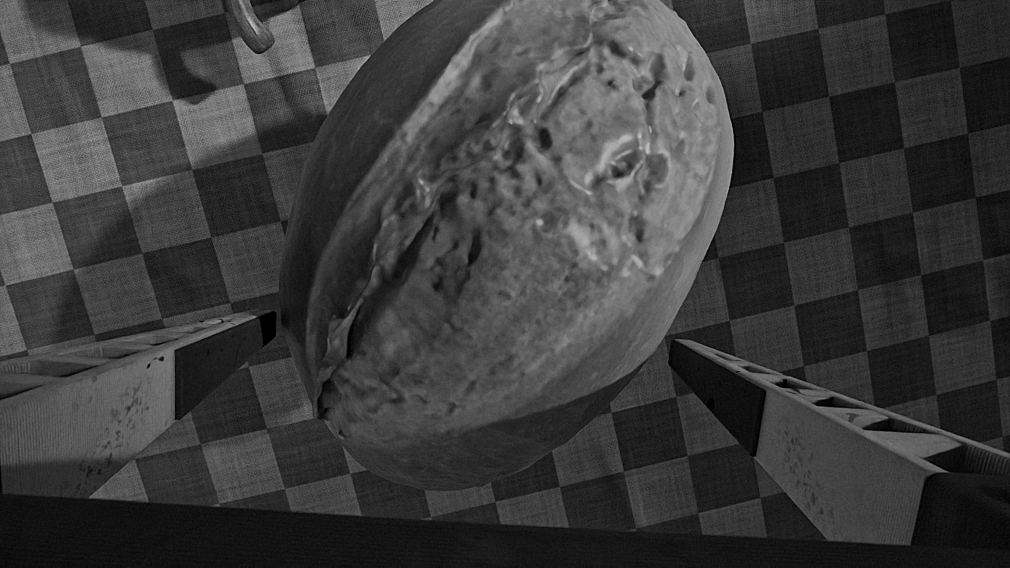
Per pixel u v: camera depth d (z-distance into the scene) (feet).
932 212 0.781
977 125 0.770
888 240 0.783
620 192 0.324
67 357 0.246
